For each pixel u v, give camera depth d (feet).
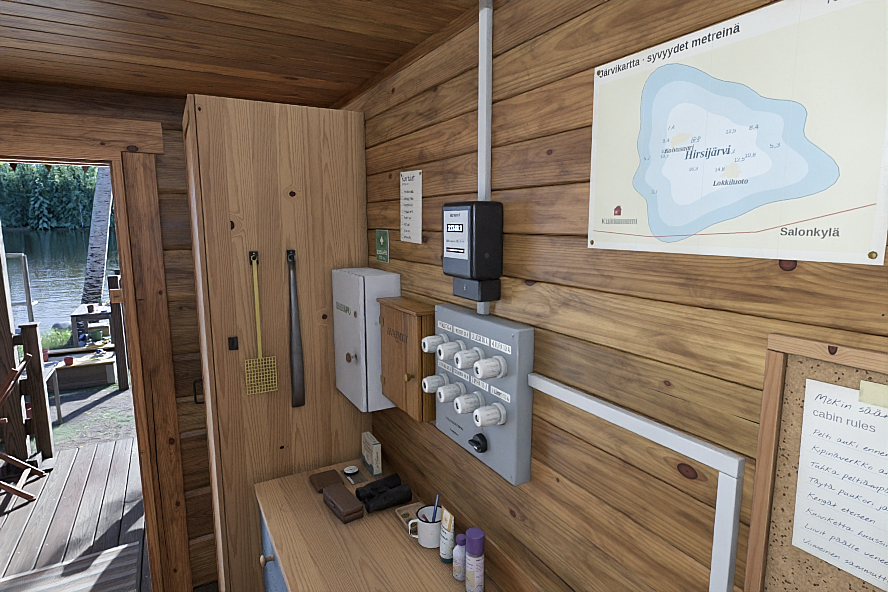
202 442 7.308
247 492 5.835
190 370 7.101
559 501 3.363
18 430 12.024
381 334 5.230
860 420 1.812
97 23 4.115
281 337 5.798
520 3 3.328
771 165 2.034
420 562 4.405
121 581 8.172
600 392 2.961
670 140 2.425
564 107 3.044
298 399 5.932
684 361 2.457
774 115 2.010
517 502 3.792
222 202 5.312
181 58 4.997
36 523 9.778
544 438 3.452
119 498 10.657
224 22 4.100
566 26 2.979
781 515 2.084
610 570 2.999
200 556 7.499
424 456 5.195
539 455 3.514
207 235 5.282
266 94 6.412
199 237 5.252
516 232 3.561
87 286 24.345
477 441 3.841
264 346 5.717
